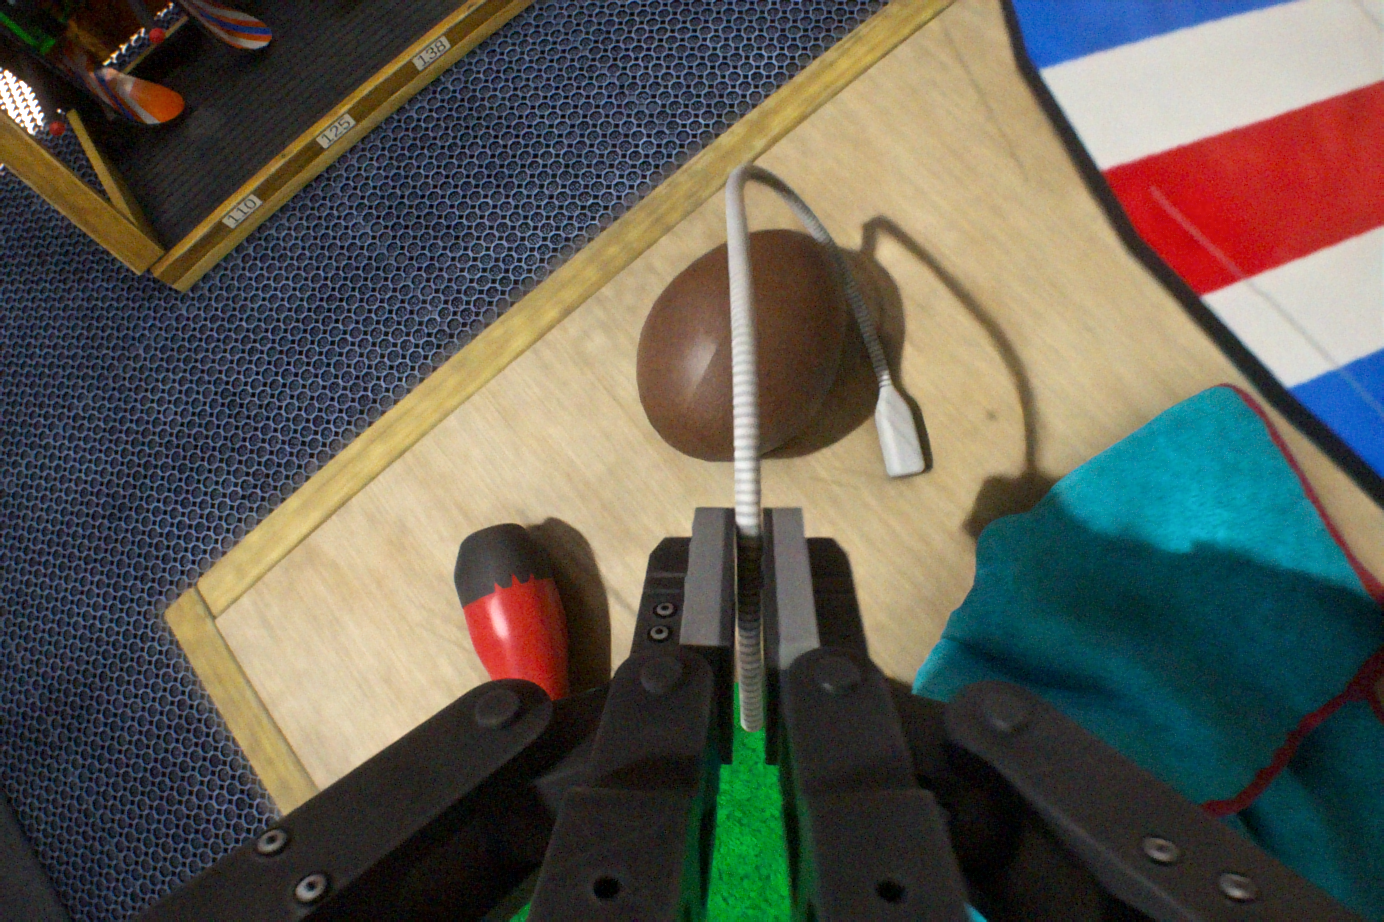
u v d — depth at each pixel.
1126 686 0.201
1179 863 0.068
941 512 0.250
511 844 0.088
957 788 0.084
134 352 1.320
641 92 1.314
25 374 1.344
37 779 1.175
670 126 1.296
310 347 1.281
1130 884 0.068
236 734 0.260
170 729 1.175
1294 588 0.222
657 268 0.278
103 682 1.203
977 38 0.284
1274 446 0.232
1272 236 0.181
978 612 0.213
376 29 1.359
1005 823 0.085
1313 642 0.217
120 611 1.222
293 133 1.331
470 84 1.354
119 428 1.291
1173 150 0.186
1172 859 0.068
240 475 1.250
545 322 0.279
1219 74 0.188
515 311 0.281
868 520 0.252
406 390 1.243
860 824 0.068
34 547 1.264
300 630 0.265
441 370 0.280
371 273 1.294
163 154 1.362
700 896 0.080
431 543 0.266
